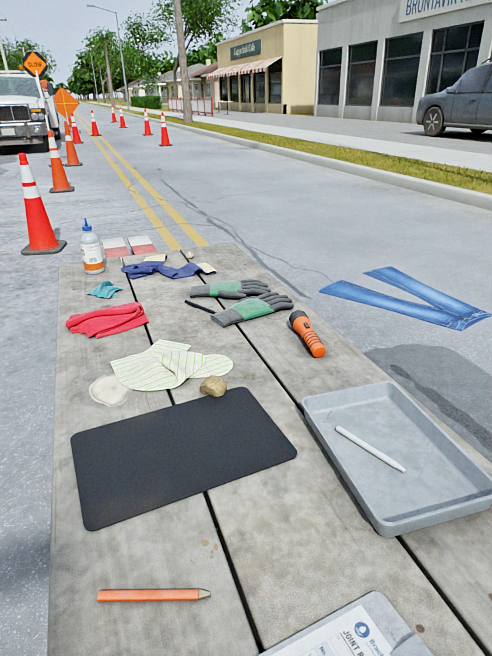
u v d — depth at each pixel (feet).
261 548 2.022
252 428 2.725
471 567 1.913
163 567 1.953
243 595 1.867
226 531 2.105
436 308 10.121
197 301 4.449
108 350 3.635
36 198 14.014
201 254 5.739
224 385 3.023
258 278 4.948
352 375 3.222
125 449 2.591
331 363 3.370
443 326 9.378
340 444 2.579
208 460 2.497
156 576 1.917
